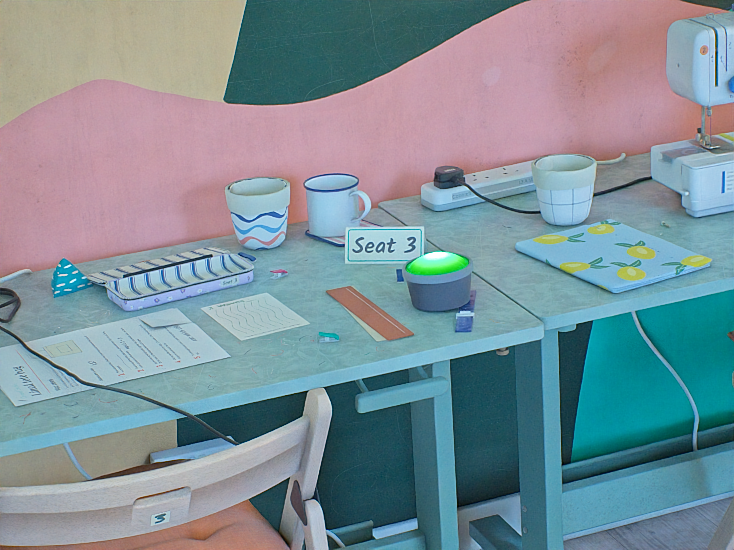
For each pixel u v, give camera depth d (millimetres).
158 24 2861
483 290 2641
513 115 3148
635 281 2606
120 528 2224
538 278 2673
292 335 2524
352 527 3067
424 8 3025
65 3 2795
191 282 2736
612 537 3452
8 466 2989
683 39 2849
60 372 2447
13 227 2871
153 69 2880
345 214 2873
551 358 2894
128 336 2554
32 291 2752
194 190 2968
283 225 2854
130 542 2386
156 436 3075
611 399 3408
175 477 2180
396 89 3050
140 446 3069
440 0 3031
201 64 2907
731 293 3440
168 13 2861
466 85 3097
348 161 3056
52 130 2847
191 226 2985
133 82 2874
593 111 3206
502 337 2484
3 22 2767
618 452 3265
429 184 3014
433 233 2889
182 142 2935
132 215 2940
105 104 2867
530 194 3044
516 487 3387
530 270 2707
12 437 2265
